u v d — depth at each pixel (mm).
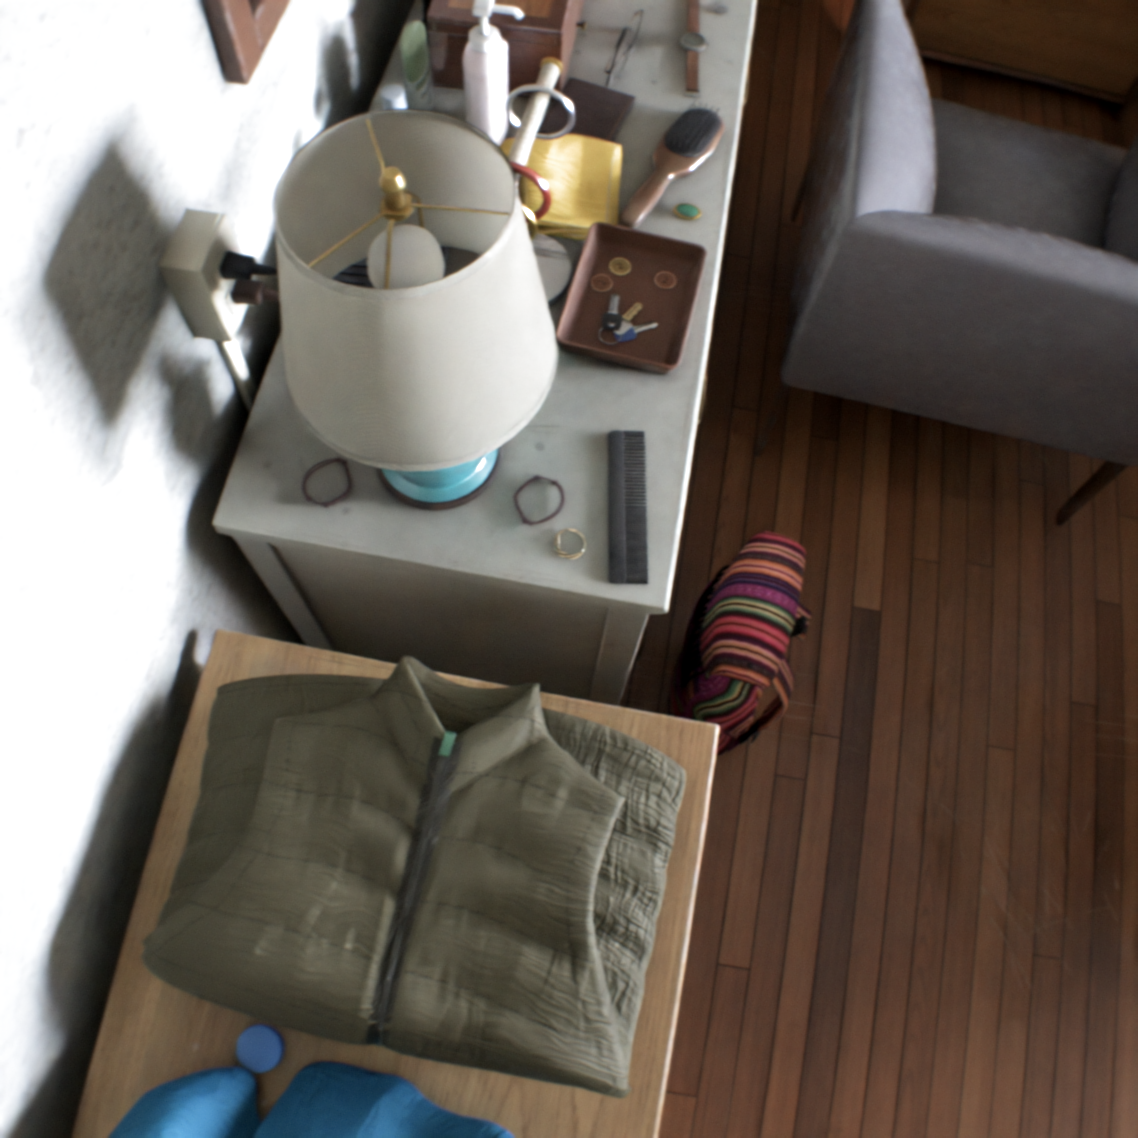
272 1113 878
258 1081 912
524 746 965
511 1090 920
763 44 2537
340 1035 849
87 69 679
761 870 1739
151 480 935
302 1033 932
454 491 1030
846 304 1529
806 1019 1644
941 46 2437
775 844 1757
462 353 737
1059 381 1559
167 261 864
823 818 1777
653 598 1010
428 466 833
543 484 1054
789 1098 1593
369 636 1380
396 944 870
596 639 1207
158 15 756
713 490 2020
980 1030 1640
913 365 1621
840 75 1694
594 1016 860
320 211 803
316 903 877
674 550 1032
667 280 1154
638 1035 943
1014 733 1847
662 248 1160
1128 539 2014
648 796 994
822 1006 1653
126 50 723
